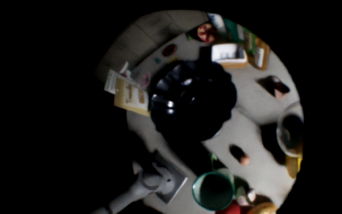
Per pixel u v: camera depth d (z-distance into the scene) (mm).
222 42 334
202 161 325
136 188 235
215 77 307
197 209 305
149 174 265
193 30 408
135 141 489
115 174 1936
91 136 1875
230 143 292
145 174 260
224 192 253
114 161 1990
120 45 1195
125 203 196
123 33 1019
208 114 319
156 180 267
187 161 349
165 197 353
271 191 207
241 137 278
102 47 1410
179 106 387
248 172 253
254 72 269
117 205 174
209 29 313
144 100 376
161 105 365
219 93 315
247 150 265
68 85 1736
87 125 1851
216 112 314
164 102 376
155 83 478
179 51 439
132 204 1595
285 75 211
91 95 2517
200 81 347
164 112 376
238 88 295
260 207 193
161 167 361
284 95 191
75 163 2051
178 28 1193
